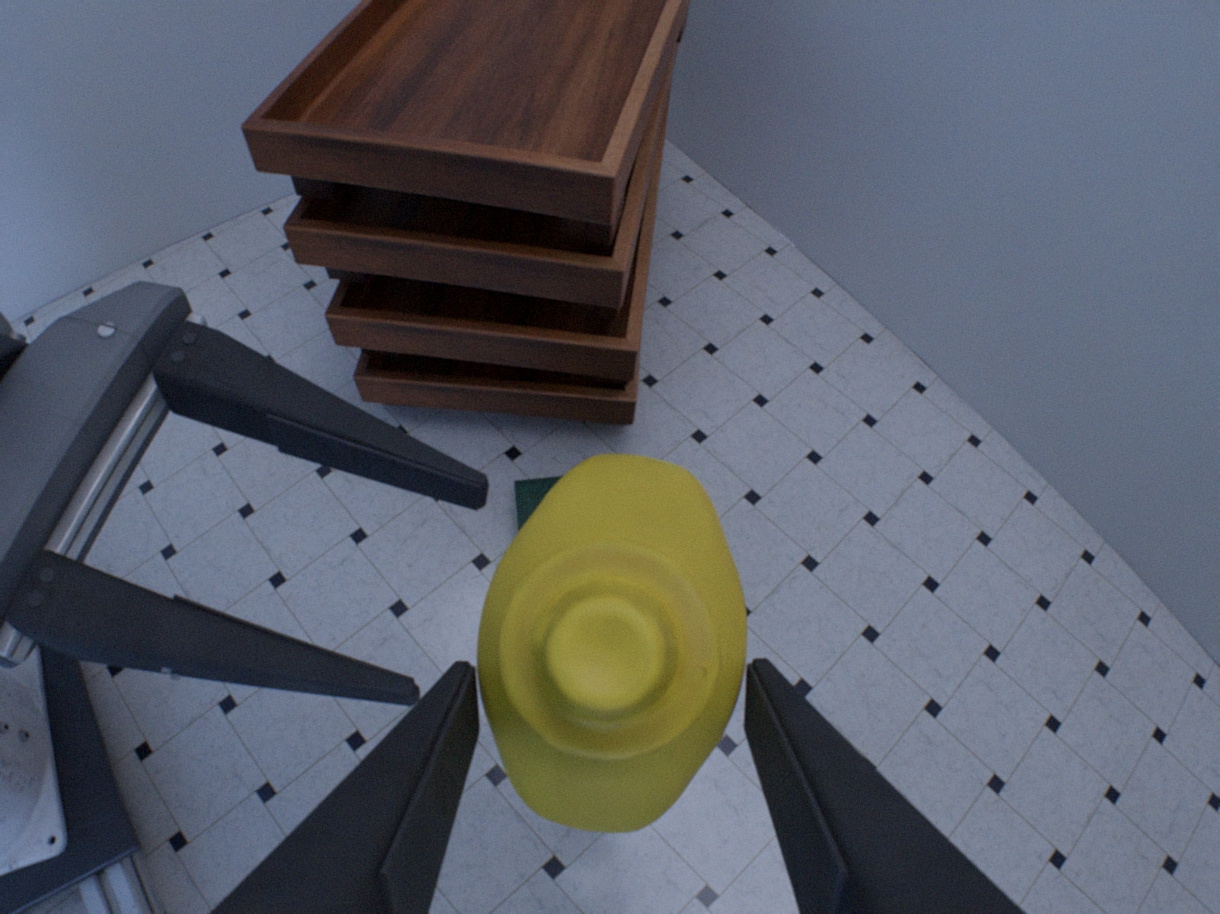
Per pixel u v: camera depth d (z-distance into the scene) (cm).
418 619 43.8
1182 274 35.1
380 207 40.8
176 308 22.1
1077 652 43.4
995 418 52.3
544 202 32.2
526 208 32.7
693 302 58.7
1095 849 36.6
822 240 59.5
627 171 33.4
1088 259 40.0
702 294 59.2
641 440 51.3
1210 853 36.0
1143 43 31.0
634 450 50.9
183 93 52.1
